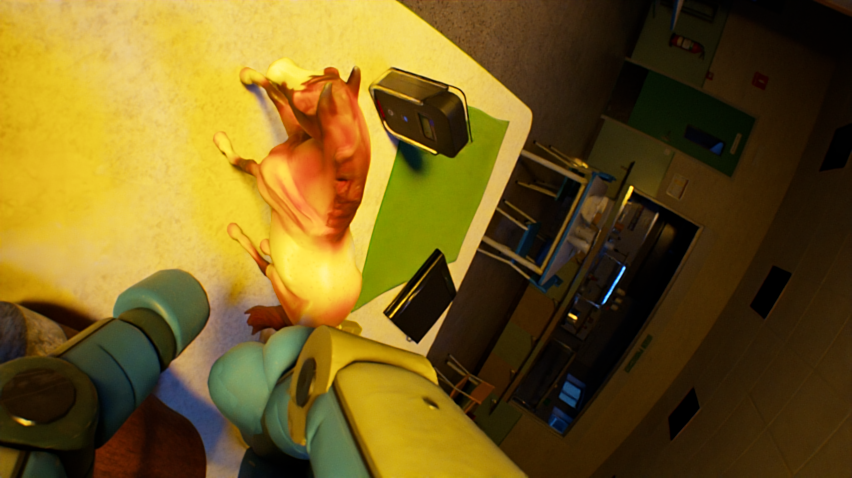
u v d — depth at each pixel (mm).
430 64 347
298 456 65
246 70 192
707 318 4082
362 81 288
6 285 120
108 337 56
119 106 145
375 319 534
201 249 236
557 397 8478
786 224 3085
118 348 56
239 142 223
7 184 107
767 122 3428
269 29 197
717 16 3564
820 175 2616
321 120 107
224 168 223
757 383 2332
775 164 3434
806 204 2753
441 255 571
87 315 172
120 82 139
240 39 185
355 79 103
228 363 79
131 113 152
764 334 2623
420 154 414
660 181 4326
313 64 240
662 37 4038
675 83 4047
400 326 566
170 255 214
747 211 3707
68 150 130
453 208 562
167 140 179
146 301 74
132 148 162
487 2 1354
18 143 106
